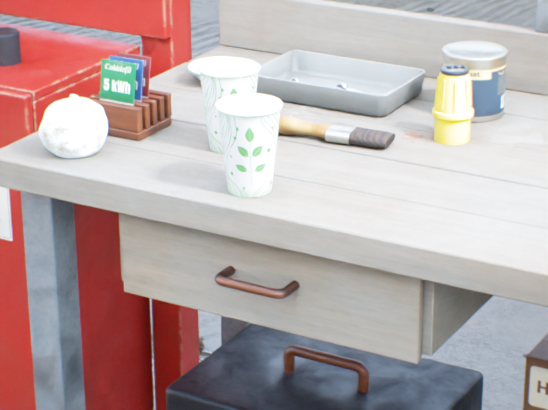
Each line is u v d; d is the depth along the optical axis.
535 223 1.811
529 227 1.799
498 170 1.970
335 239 1.802
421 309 1.828
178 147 2.057
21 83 2.349
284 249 1.889
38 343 2.146
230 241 1.926
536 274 1.688
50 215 2.057
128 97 2.082
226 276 1.922
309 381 2.255
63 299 2.115
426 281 1.820
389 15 2.326
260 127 1.848
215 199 1.885
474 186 1.921
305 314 1.907
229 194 1.899
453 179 1.943
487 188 1.914
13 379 2.510
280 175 1.961
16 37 2.423
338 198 1.885
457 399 2.206
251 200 1.881
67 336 2.140
